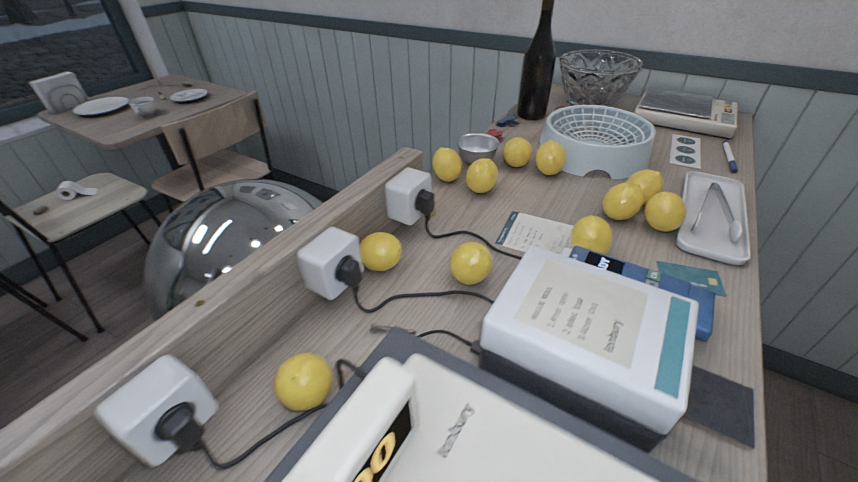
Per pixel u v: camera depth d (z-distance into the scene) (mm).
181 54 2158
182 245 646
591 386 350
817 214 1105
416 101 1625
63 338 1638
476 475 275
